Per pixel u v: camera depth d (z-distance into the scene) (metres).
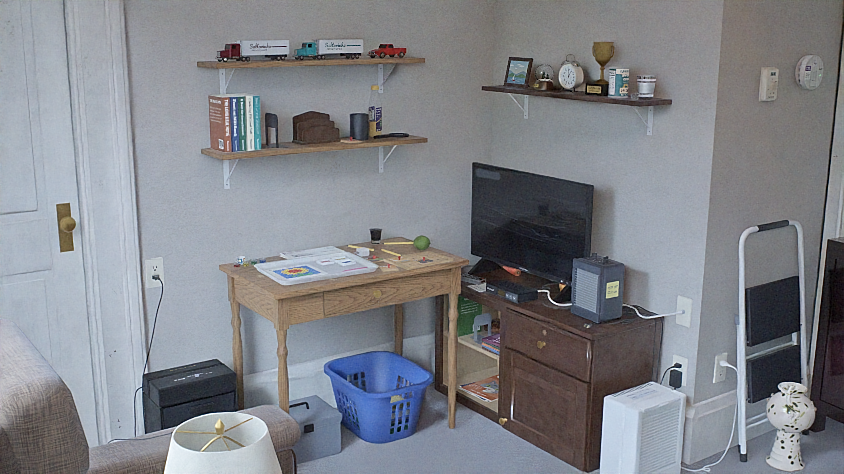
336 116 3.836
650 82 3.394
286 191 3.768
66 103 3.229
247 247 3.713
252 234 3.715
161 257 3.507
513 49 4.133
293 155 3.755
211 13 3.441
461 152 4.253
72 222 3.259
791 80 3.517
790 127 3.571
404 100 4.017
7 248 3.207
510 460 3.607
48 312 3.343
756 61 3.369
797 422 3.448
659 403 3.311
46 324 3.340
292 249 3.835
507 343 3.776
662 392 3.415
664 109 3.475
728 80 3.295
